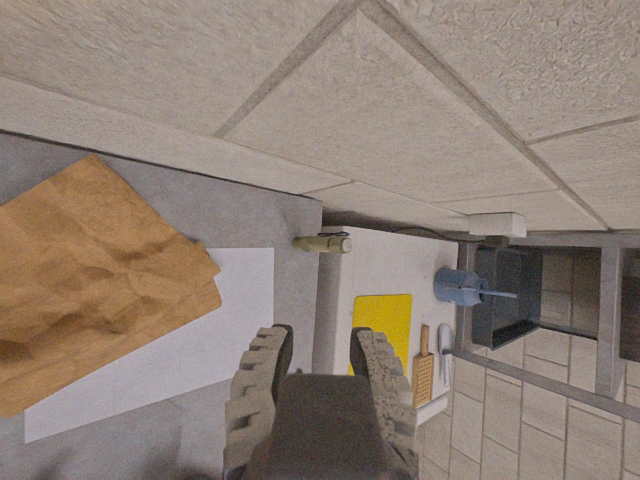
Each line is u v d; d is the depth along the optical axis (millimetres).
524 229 564
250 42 132
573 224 641
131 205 327
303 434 51
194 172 395
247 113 214
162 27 127
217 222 402
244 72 156
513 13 107
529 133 205
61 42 141
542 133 204
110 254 321
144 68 158
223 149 287
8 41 143
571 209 472
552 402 1459
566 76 141
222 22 121
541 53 127
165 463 367
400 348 715
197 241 385
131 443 342
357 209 632
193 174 380
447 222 752
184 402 380
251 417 94
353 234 597
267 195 453
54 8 120
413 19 113
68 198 285
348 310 593
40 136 289
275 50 136
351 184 405
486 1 103
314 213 516
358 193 460
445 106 177
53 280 288
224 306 411
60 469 301
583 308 1389
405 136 226
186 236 376
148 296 321
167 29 128
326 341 599
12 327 260
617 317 689
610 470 1276
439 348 834
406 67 143
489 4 104
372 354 132
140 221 337
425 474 1998
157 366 357
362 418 55
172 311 365
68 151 299
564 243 736
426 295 795
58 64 160
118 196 317
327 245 401
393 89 162
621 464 1254
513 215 523
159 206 355
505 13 108
